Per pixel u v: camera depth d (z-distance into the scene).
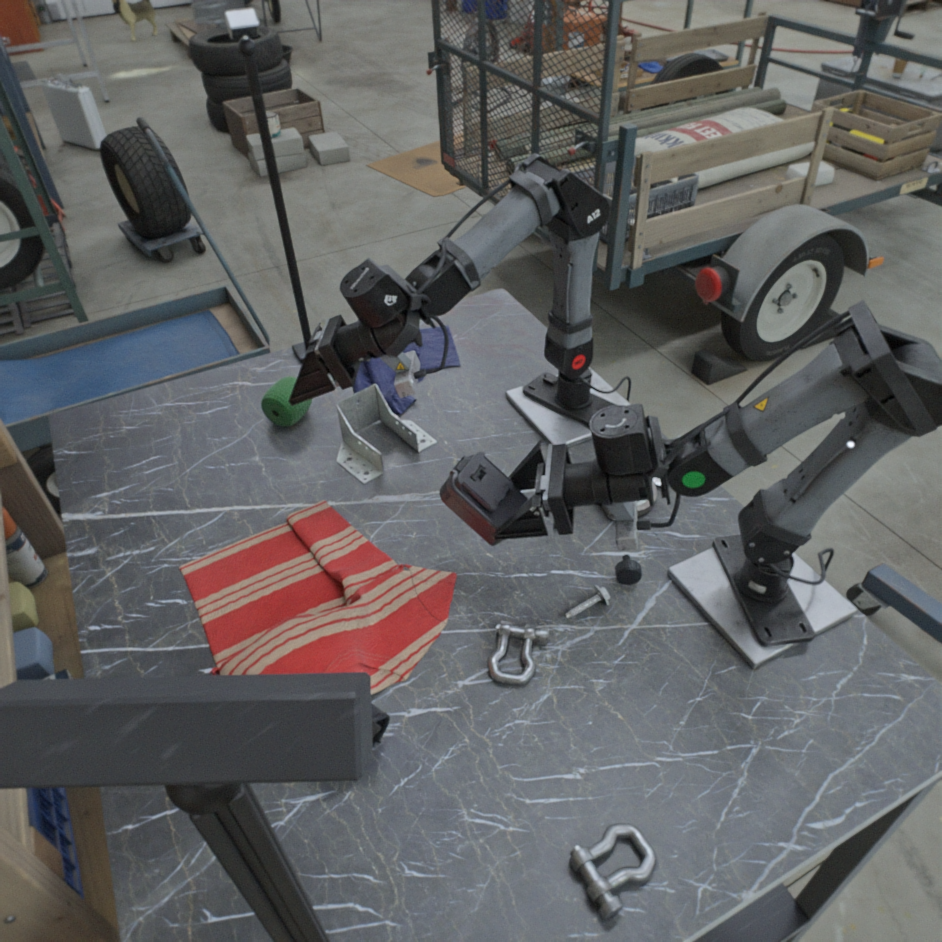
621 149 2.236
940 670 1.932
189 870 0.802
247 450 1.311
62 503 1.223
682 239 2.700
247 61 1.158
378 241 3.832
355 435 1.268
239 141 4.742
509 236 1.034
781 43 6.472
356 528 1.167
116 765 0.233
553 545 1.131
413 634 1.014
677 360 2.987
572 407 1.331
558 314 1.217
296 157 4.539
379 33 7.066
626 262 2.582
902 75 3.447
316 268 3.631
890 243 3.685
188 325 2.682
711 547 1.121
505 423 1.349
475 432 1.333
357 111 5.378
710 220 2.617
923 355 0.778
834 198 2.929
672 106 3.575
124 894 0.786
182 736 0.233
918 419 0.772
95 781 0.233
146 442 1.333
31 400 2.345
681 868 0.792
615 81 3.488
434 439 1.321
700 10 7.457
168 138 5.050
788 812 0.832
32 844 0.860
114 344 2.593
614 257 2.458
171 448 1.320
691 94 3.721
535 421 1.330
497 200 2.941
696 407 2.762
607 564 1.101
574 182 1.021
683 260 2.666
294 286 1.421
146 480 1.259
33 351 2.561
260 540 1.148
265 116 1.217
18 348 2.531
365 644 0.986
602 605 1.047
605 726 0.913
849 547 2.246
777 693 0.940
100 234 3.969
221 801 0.259
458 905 0.771
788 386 0.820
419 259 3.676
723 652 0.986
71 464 1.294
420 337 1.070
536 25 2.327
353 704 0.232
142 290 3.510
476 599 1.060
